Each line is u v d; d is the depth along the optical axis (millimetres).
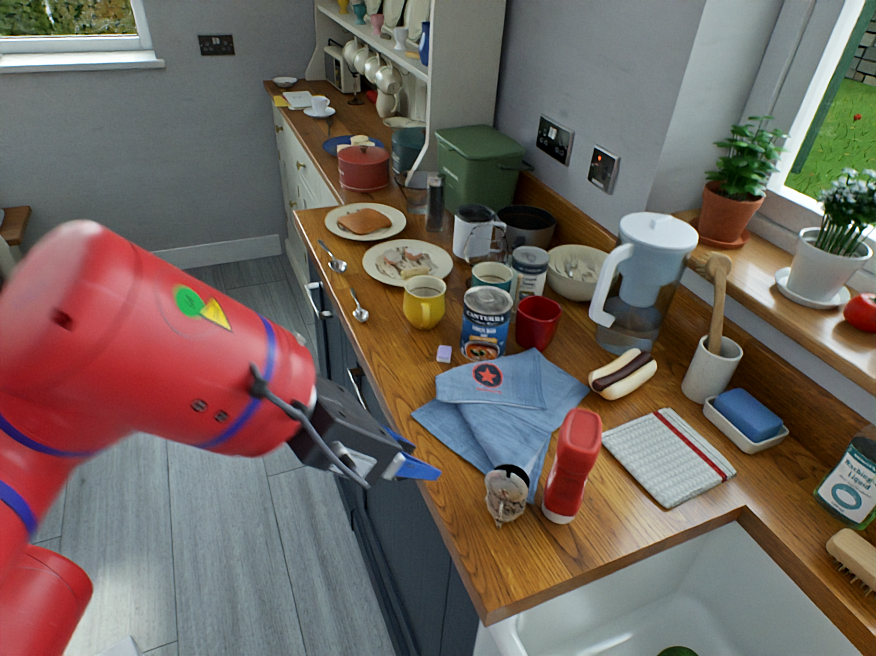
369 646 1487
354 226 1386
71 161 2438
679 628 927
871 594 712
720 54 1001
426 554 1033
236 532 1731
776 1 983
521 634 780
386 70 1831
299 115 2167
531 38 1395
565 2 1250
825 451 873
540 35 1359
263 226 2957
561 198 1399
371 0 2196
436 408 929
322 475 1917
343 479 1776
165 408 318
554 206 1418
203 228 2837
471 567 713
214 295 347
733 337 991
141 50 2458
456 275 1272
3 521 303
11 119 2270
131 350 289
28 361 267
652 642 907
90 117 2373
